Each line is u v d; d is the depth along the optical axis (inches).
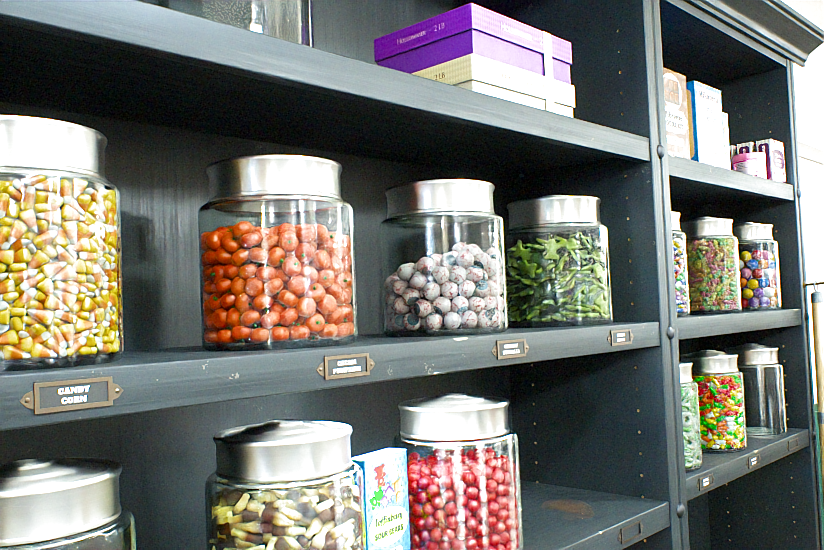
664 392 51.49
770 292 73.94
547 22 57.79
